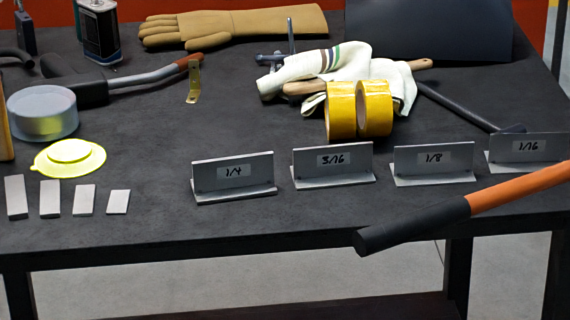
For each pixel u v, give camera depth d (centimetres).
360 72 186.5
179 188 166.7
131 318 248.6
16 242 155.5
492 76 196.0
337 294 287.0
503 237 307.2
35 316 243.4
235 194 163.8
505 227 165.9
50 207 161.5
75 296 288.2
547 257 299.0
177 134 180.5
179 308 283.3
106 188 167.0
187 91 193.2
